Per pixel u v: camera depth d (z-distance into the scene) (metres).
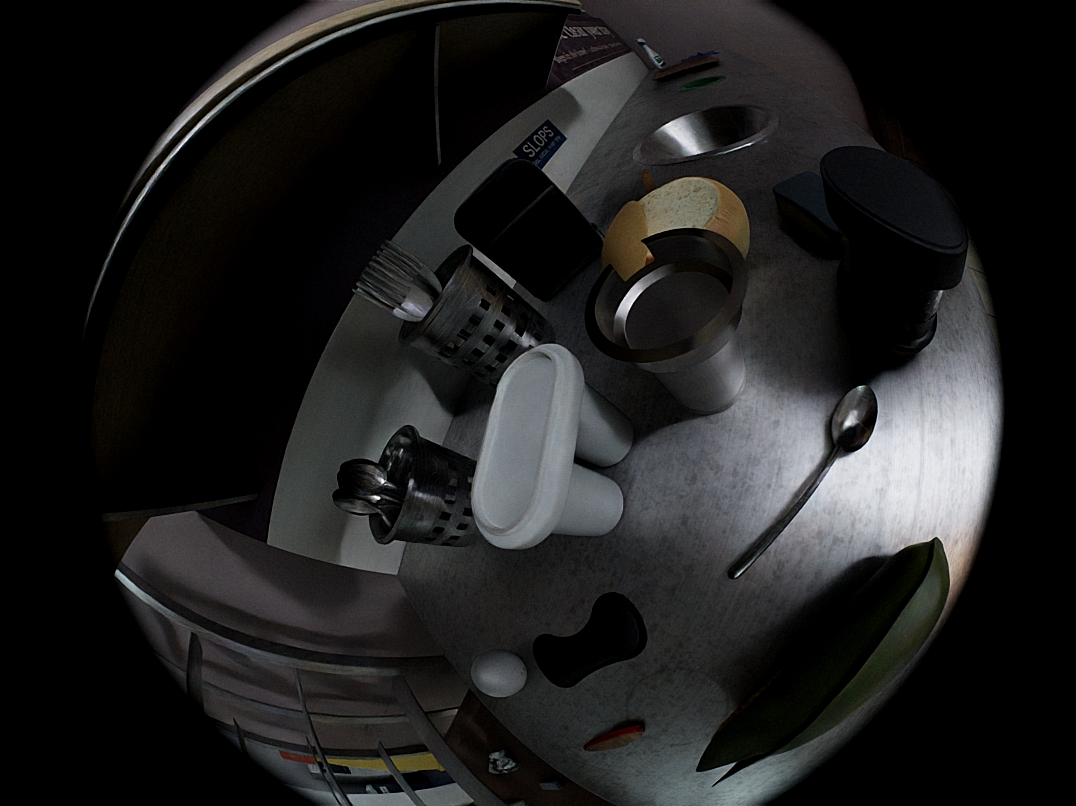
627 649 0.124
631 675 0.115
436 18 0.067
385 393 0.327
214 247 0.108
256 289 0.198
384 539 0.200
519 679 0.138
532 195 0.248
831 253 0.117
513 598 0.201
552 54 0.305
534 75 0.375
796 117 0.144
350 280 0.279
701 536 0.136
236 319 0.186
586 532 0.159
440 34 0.116
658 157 0.388
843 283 0.096
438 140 0.265
